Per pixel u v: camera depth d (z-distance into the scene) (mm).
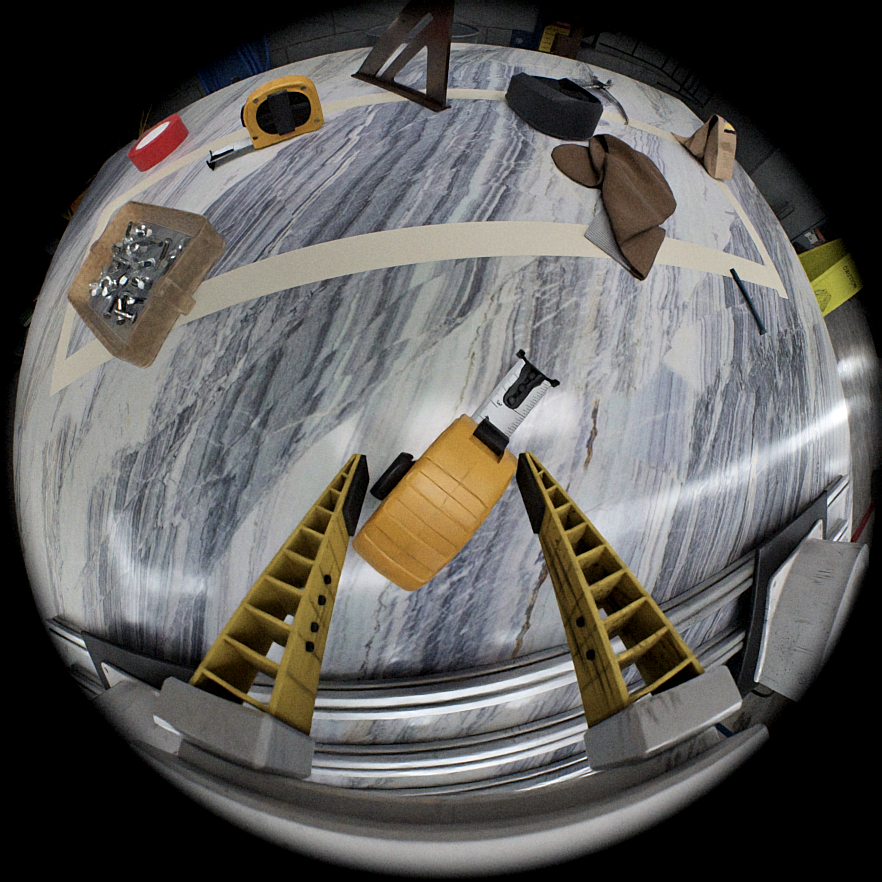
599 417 183
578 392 183
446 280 187
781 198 672
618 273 196
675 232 209
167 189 188
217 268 180
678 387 189
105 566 147
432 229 191
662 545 176
